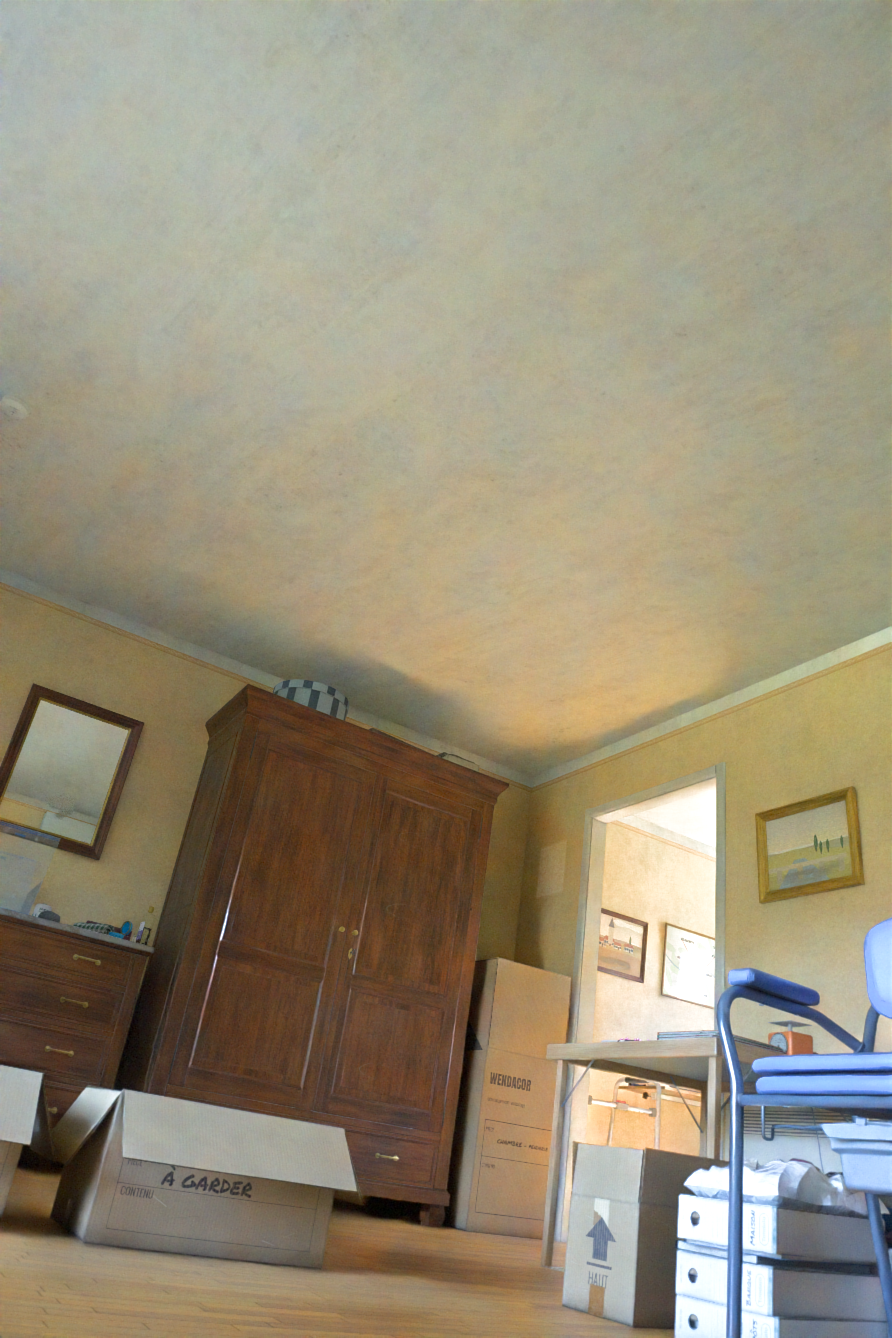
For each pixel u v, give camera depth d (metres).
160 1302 1.349
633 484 3.289
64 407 3.342
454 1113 4.101
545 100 2.142
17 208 2.602
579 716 4.954
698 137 2.166
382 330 2.833
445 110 2.197
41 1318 1.111
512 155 2.276
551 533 3.604
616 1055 2.930
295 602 4.331
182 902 4.005
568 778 5.440
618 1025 5.469
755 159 2.192
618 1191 1.994
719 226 2.364
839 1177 1.825
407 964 4.239
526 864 5.482
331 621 4.439
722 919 4.010
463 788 4.741
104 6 2.072
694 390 2.866
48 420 3.418
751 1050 2.675
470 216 2.444
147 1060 3.603
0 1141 1.782
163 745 4.565
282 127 2.290
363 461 3.386
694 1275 1.796
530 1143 4.206
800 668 4.177
